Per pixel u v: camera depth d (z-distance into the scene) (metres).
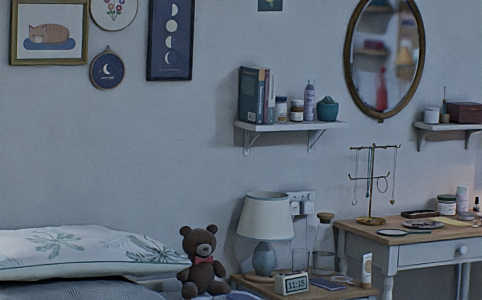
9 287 3.729
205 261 4.179
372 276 4.891
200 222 4.455
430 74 4.884
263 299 4.345
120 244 3.836
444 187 5.010
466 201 4.952
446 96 4.942
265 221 4.359
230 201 4.505
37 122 4.081
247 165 4.518
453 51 4.926
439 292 5.085
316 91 4.621
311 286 4.399
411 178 4.915
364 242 4.601
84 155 4.185
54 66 4.081
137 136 4.275
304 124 4.424
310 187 4.674
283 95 4.550
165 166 4.348
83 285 3.776
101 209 4.248
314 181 4.679
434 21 4.854
